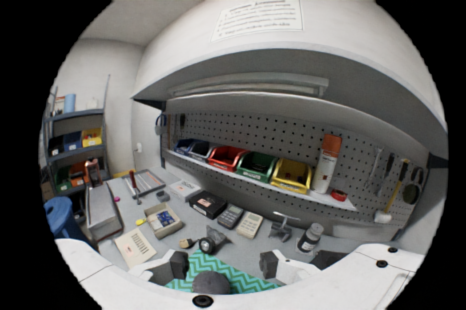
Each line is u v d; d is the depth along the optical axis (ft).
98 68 1.455
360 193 1.109
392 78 0.196
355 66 0.346
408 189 0.545
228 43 1.553
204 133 2.026
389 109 0.485
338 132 1.152
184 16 1.780
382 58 0.490
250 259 1.052
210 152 1.504
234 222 1.510
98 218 0.621
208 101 1.983
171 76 0.964
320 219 1.528
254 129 1.624
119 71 2.666
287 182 1.069
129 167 4.907
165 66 2.429
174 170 2.888
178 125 2.319
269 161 1.561
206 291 0.483
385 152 0.847
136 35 1.921
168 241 1.044
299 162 1.397
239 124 1.705
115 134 3.760
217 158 1.577
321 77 0.651
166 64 2.398
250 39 1.383
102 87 2.202
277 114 1.541
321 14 0.685
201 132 2.053
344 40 0.751
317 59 0.465
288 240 1.350
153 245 0.905
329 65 0.471
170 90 1.375
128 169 4.857
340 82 0.603
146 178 2.213
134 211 1.253
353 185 1.153
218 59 0.687
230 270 0.881
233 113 1.709
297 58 0.529
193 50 1.902
